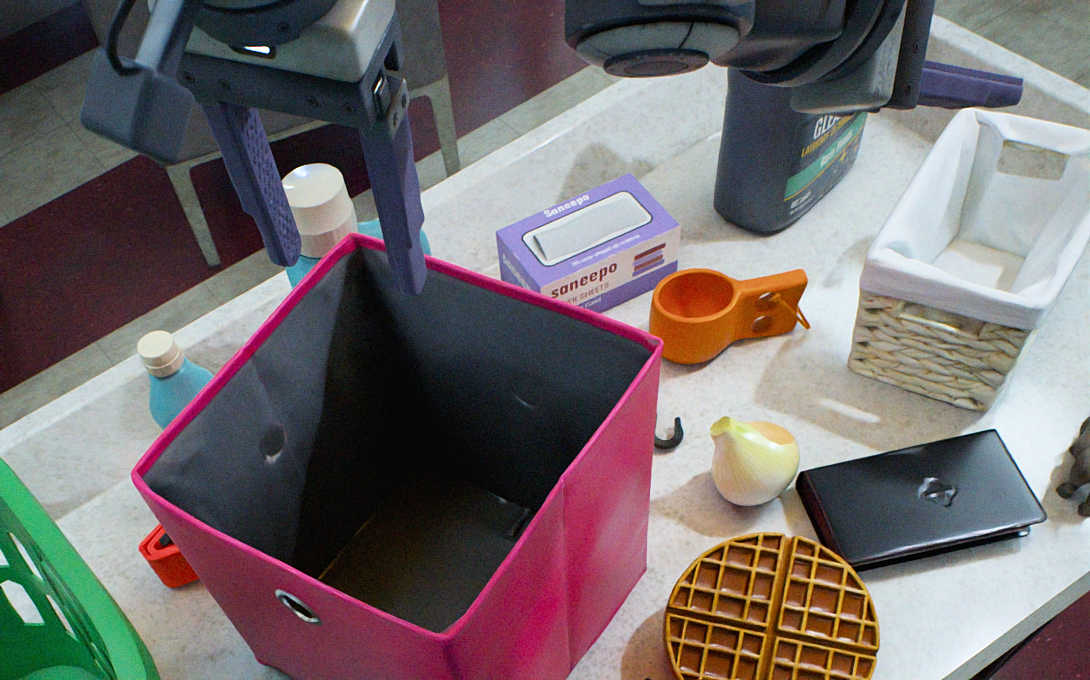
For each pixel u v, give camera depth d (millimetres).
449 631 567
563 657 797
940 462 862
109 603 625
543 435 810
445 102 2224
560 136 1079
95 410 993
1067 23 2405
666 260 1027
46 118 2863
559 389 754
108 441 1010
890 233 849
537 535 608
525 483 894
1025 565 838
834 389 956
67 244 2568
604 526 719
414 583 908
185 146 2135
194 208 2283
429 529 934
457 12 2813
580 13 331
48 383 2327
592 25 329
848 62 386
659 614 867
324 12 328
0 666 911
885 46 390
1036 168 1023
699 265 1062
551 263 997
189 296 2401
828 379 963
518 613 646
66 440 993
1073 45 2363
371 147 383
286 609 688
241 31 324
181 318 2367
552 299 679
